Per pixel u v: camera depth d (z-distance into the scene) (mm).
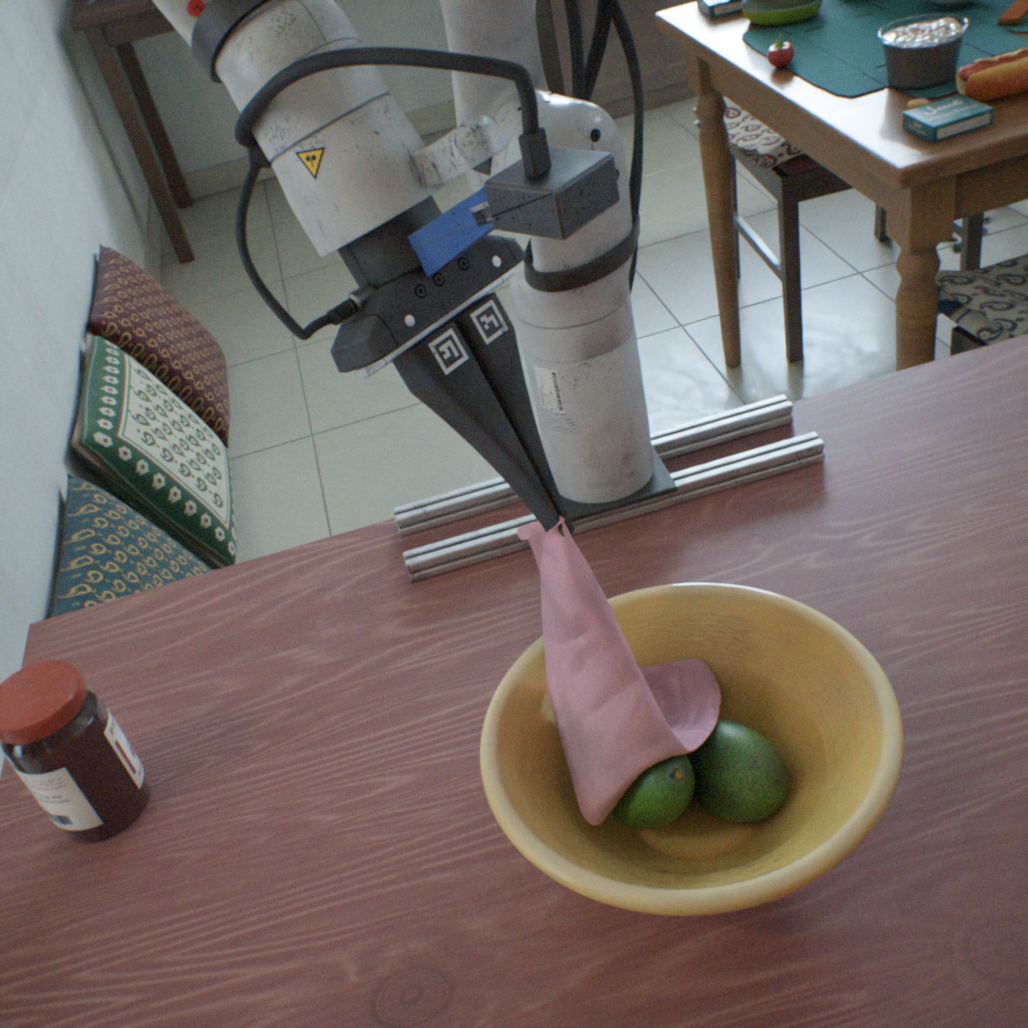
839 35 1795
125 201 3380
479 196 510
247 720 879
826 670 708
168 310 2681
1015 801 697
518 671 735
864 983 627
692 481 974
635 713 637
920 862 678
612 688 639
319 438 2591
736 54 1828
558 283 826
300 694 891
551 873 617
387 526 1040
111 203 3154
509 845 743
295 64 498
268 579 1013
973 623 815
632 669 641
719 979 645
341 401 2703
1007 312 1531
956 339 1676
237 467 2562
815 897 673
